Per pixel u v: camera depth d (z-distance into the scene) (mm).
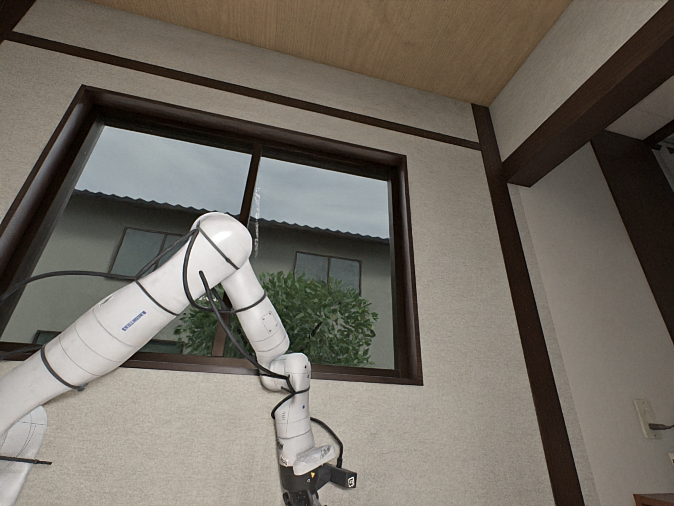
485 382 979
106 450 697
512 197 1362
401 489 804
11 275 837
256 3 1220
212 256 473
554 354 1083
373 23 1267
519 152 1330
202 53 1271
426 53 1365
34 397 417
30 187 889
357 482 787
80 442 692
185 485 705
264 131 1199
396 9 1220
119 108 1130
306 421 630
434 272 1103
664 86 1528
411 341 998
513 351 1049
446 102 1531
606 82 997
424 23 1260
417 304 1029
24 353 728
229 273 500
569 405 1017
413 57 1382
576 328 1152
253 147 1205
